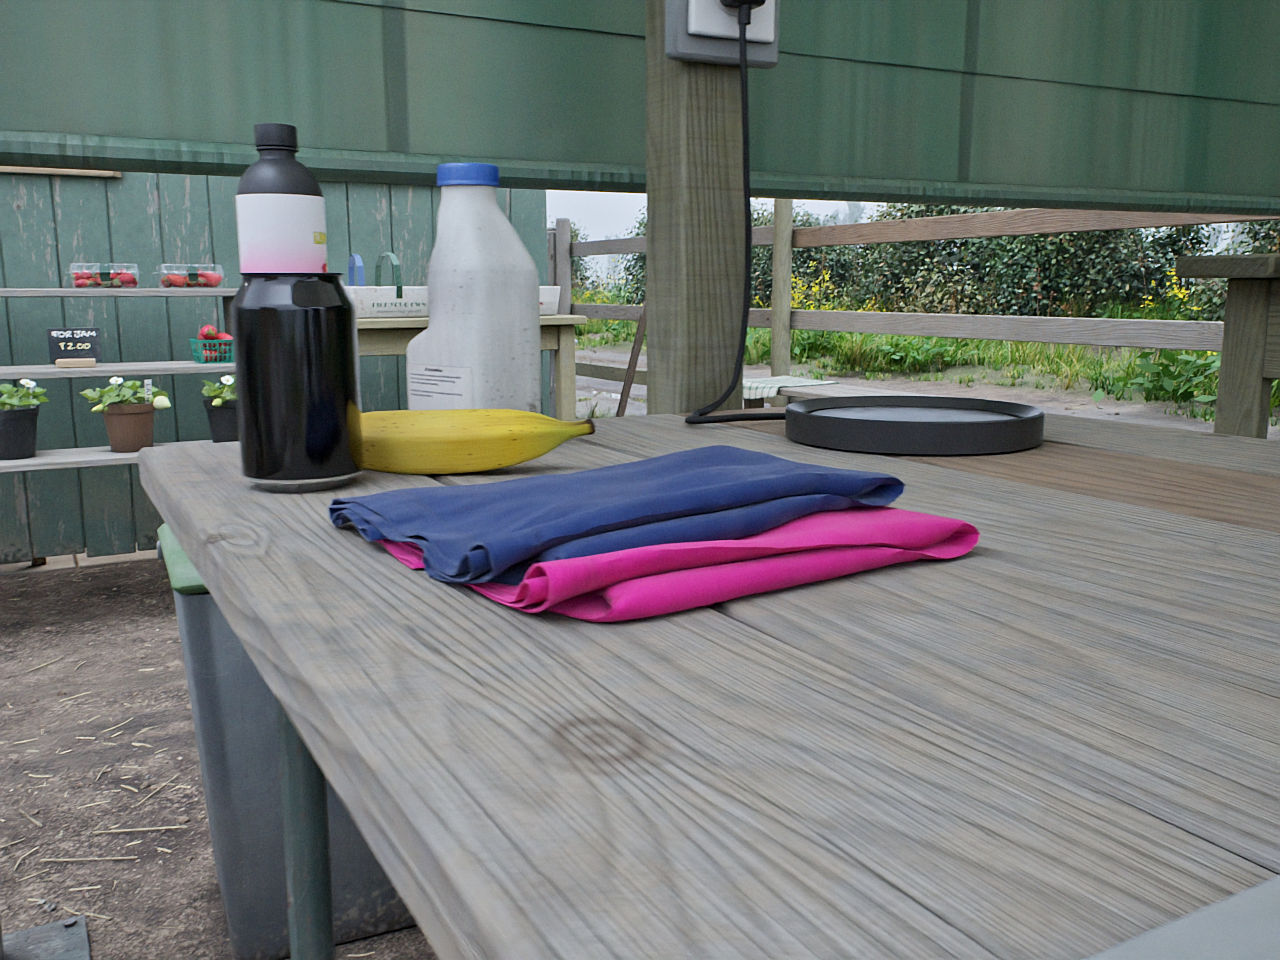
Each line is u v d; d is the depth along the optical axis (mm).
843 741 280
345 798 300
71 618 2948
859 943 195
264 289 594
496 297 736
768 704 305
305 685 336
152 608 3032
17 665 2586
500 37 1069
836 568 426
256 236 705
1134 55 1464
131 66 928
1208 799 249
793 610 392
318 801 714
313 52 992
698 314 1024
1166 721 293
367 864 1473
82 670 2549
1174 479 650
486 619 383
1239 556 468
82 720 2257
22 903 1596
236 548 487
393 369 3821
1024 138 1400
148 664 2587
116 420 2799
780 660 340
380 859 272
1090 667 334
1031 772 262
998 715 297
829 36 1240
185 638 1372
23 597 3145
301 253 711
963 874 217
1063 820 239
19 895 1616
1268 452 751
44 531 3397
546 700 308
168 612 2996
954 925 200
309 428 605
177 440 3539
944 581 430
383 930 1506
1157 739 281
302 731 346
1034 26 1376
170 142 942
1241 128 1587
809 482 468
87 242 3333
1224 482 640
